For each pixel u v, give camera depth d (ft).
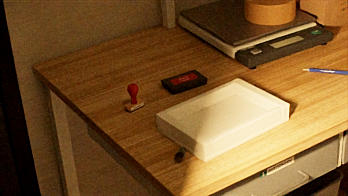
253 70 5.770
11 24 5.934
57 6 6.123
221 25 6.208
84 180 7.081
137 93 5.541
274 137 4.828
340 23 6.467
